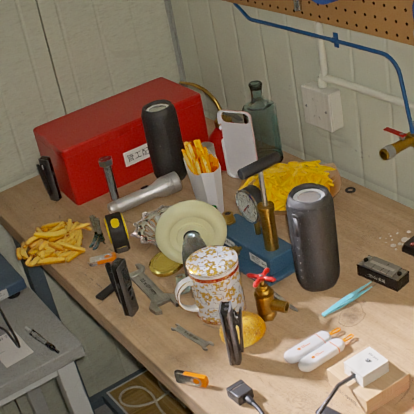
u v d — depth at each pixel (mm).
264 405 1109
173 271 1429
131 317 1348
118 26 1920
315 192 1267
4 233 1935
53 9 1806
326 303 1285
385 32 1335
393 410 1050
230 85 1900
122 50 1950
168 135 1679
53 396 2195
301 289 1331
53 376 1497
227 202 1629
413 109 1371
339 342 1177
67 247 1541
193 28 1930
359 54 1455
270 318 1269
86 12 1858
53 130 1768
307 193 1268
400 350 1153
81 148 1682
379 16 1329
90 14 1865
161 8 1971
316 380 1133
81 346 1468
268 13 1642
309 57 1590
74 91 1914
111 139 1714
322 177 1550
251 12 1692
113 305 1387
